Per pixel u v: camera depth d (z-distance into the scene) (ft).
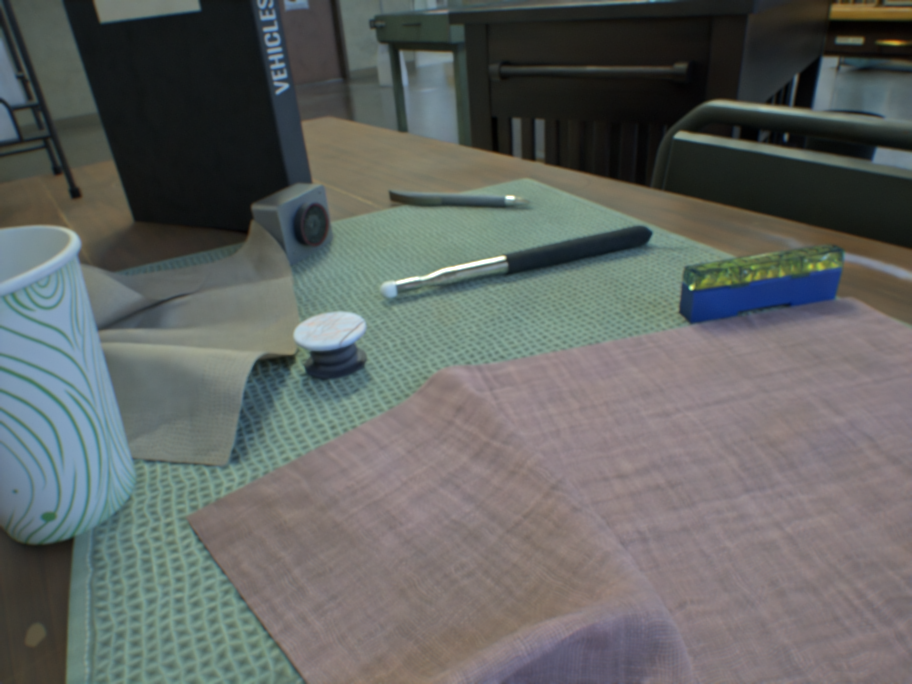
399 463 0.895
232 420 0.945
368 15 26.397
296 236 1.583
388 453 0.916
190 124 1.765
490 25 4.455
